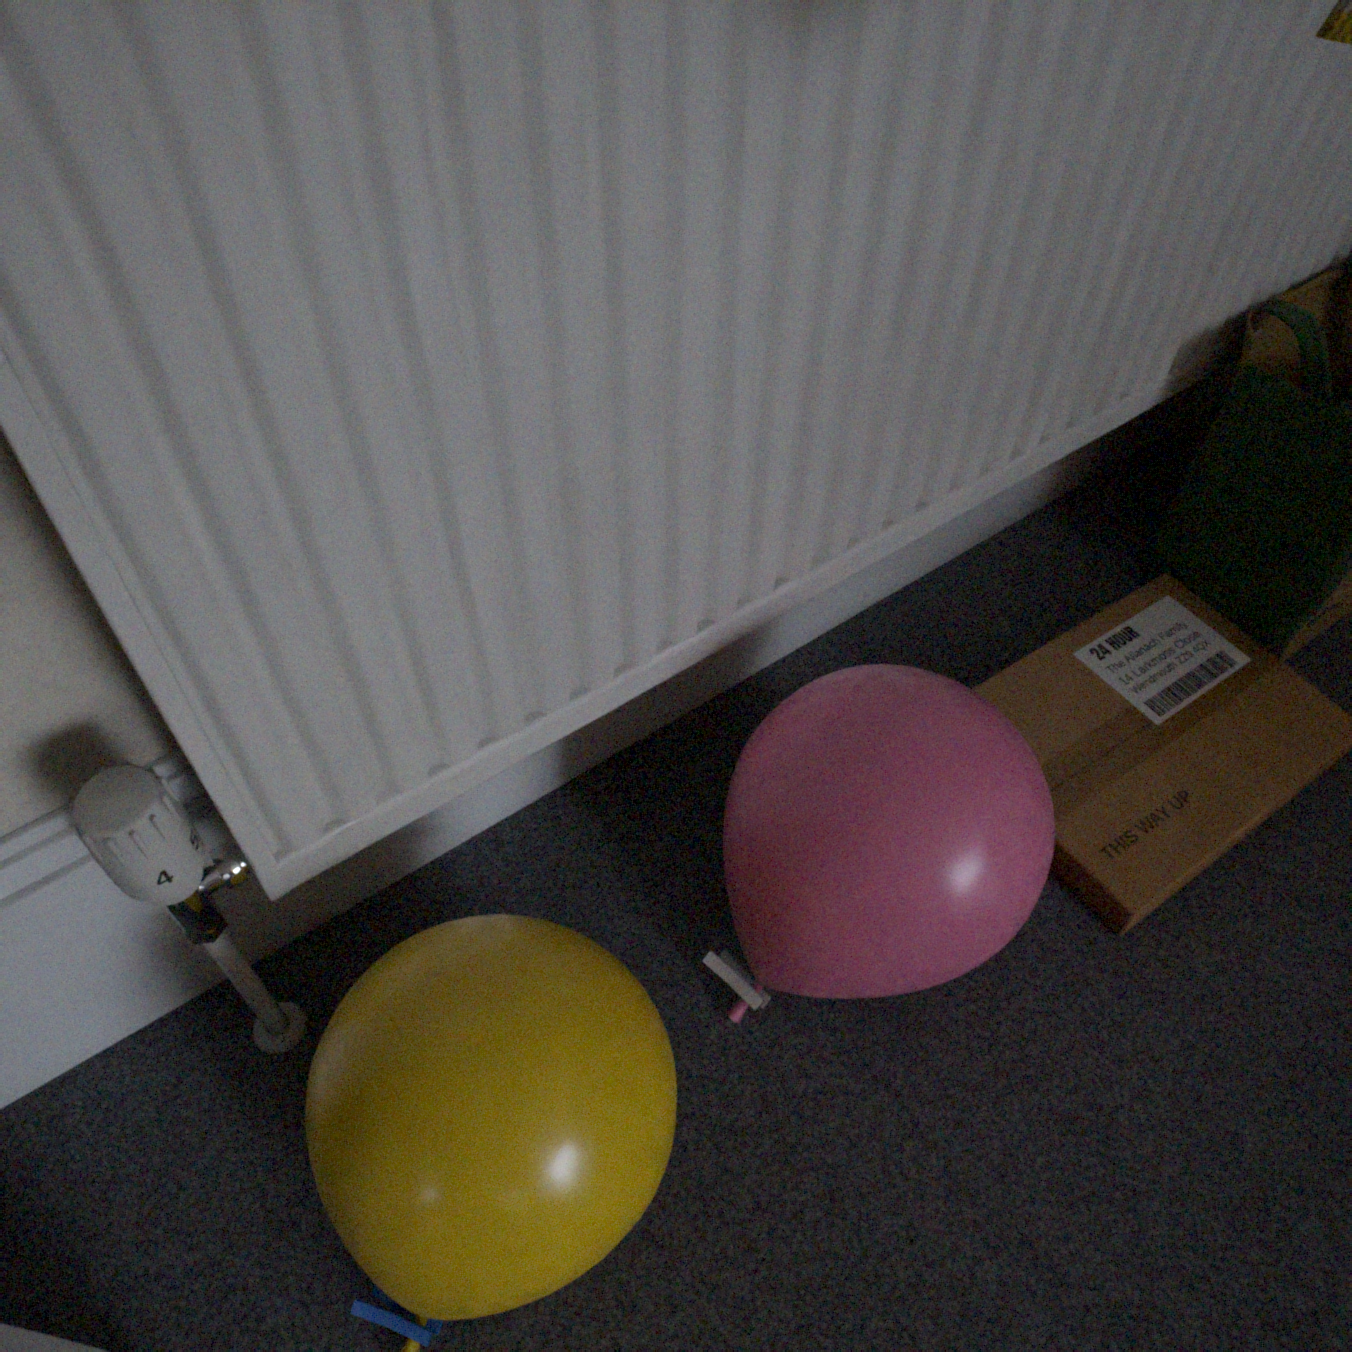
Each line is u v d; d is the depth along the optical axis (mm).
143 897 543
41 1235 650
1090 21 553
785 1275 644
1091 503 1089
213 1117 699
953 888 618
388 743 589
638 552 613
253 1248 649
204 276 373
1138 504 1089
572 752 843
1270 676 901
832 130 506
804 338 593
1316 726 868
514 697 631
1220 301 874
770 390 597
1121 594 1008
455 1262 517
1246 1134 696
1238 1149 690
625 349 509
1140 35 593
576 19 388
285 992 755
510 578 573
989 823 622
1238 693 889
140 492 404
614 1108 537
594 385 511
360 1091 527
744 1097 712
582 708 679
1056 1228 661
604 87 417
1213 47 634
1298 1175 679
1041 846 650
